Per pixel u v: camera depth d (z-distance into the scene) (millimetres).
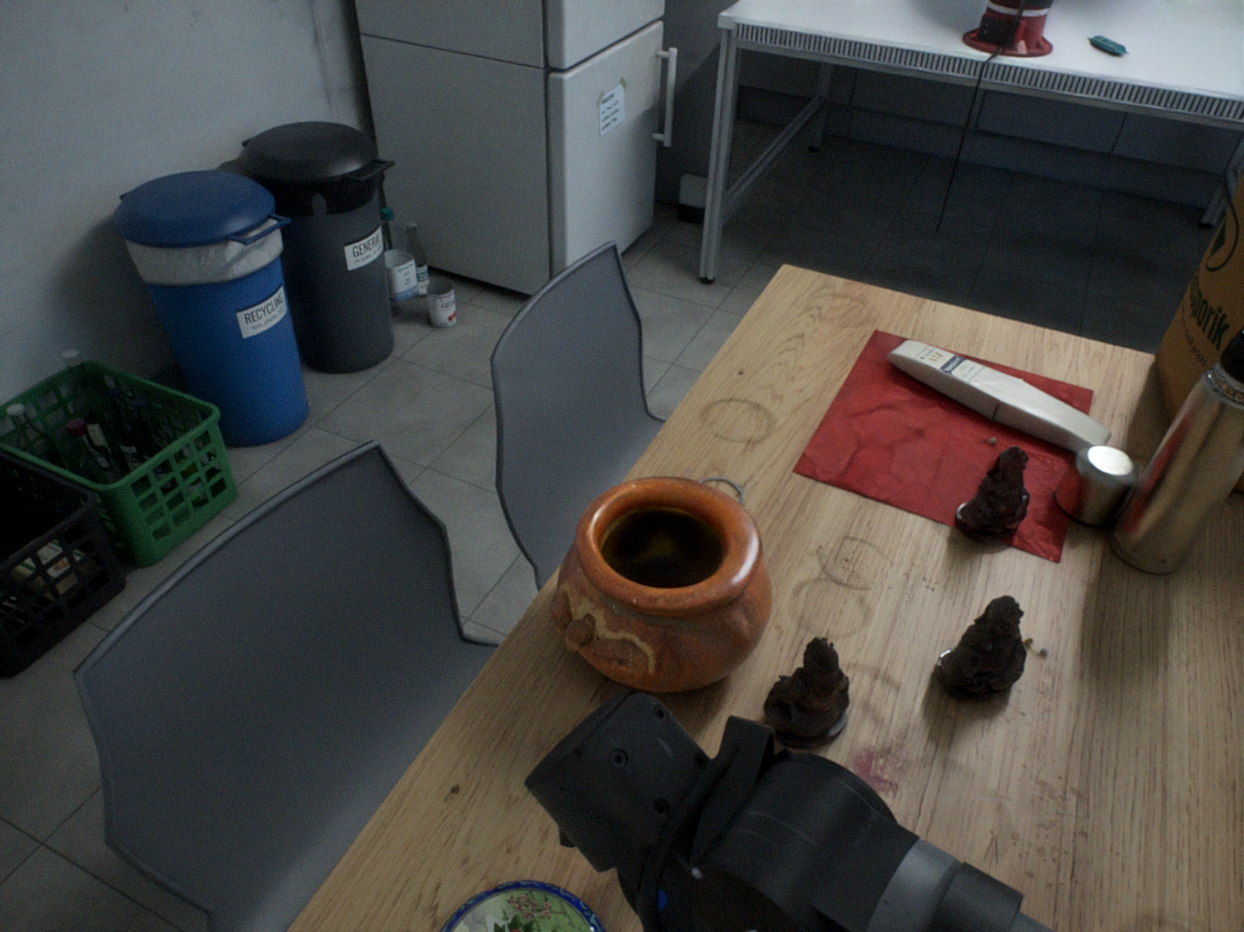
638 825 338
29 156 1728
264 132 2069
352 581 915
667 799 335
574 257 2505
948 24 2269
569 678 744
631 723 344
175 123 1995
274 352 1981
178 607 744
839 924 272
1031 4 2018
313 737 922
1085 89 2002
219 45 2036
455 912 563
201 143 2073
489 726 706
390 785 969
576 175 2363
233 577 791
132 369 2091
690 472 950
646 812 331
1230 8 2511
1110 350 1167
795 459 973
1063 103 3293
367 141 2079
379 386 2294
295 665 881
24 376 1855
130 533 1727
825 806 299
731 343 1147
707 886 300
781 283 1272
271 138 2039
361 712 971
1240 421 737
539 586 1139
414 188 2563
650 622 672
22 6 1635
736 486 931
